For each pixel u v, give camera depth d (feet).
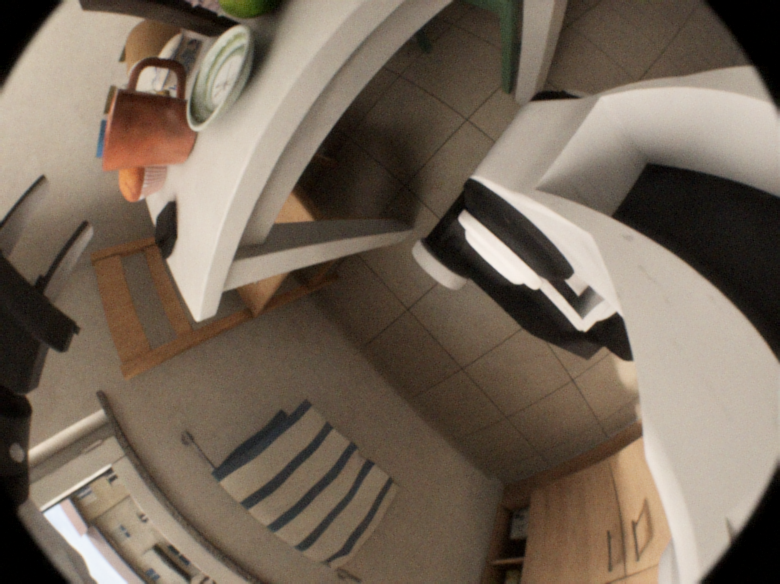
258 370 2.273
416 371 3.325
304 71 0.356
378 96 2.495
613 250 0.175
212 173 0.530
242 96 0.422
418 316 3.091
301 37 0.321
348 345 3.420
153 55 0.407
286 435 1.733
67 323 0.194
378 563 1.390
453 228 1.968
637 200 0.288
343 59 0.383
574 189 0.350
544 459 2.792
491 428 3.060
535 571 1.129
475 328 2.815
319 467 1.715
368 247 2.060
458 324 2.895
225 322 1.897
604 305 1.227
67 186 0.698
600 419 2.282
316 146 0.756
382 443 2.612
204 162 0.539
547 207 0.306
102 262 1.176
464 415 3.192
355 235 1.673
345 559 1.138
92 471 0.569
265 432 1.738
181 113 0.444
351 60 0.506
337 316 3.606
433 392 3.304
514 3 0.621
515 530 2.218
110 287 1.181
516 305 2.030
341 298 3.524
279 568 0.956
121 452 0.926
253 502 1.162
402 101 2.408
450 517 2.237
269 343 2.585
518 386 2.745
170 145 0.471
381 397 3.138
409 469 2.535
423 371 3.278
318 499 1.461
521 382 2.716
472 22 1.679
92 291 1.254
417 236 2.824
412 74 2.242
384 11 0.299
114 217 1.386
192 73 0.501
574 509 1.607
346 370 3.085
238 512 1.177
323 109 0.624
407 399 3.354
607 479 1.582
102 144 0.563
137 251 1.537
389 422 2.913
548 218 0.329
